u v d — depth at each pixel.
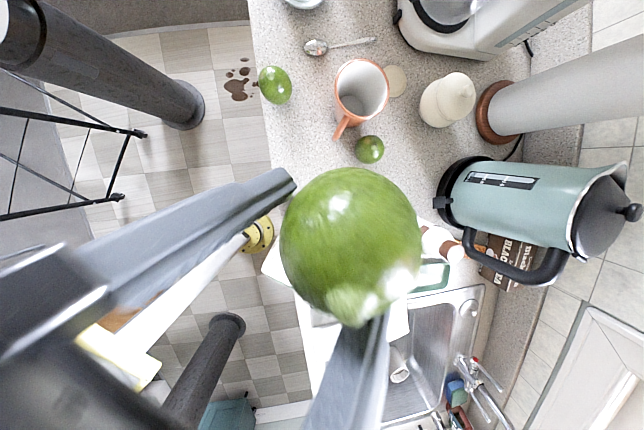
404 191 0.370
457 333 0.497
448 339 0.511
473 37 0.286
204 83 1.007
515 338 0.437
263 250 1.302
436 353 0.575
